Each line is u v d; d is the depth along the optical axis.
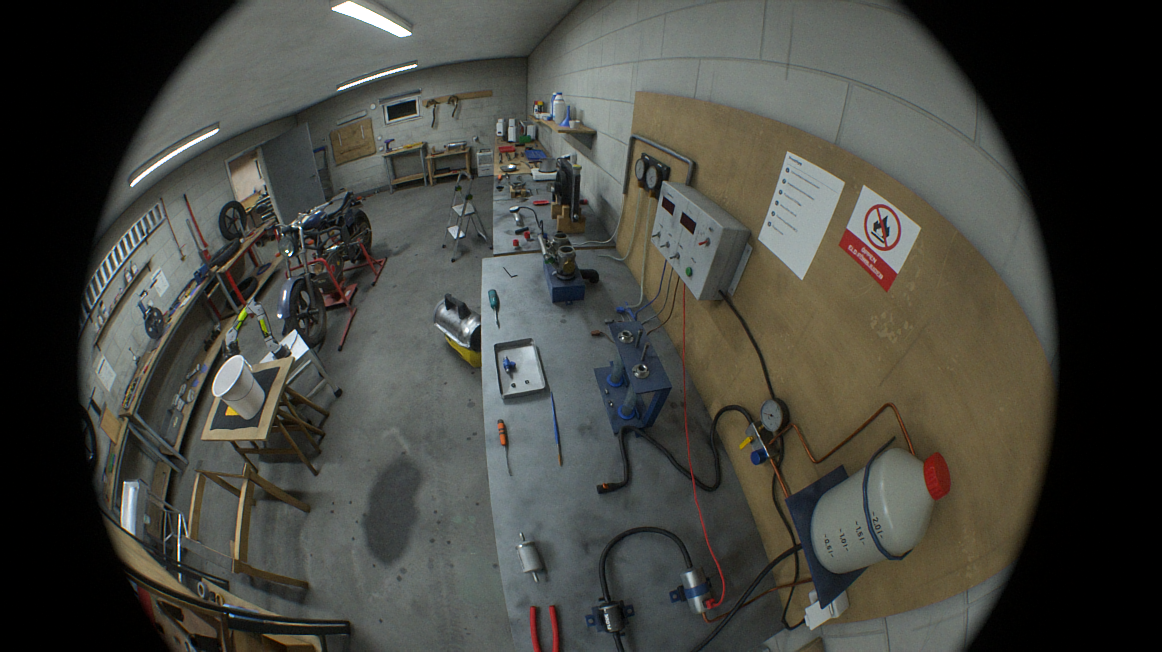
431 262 2.945
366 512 1.353
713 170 0.621
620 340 0.757
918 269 0.206
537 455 0.749
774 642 0.462
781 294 0.513
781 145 0.392
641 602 0.518
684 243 0.703
